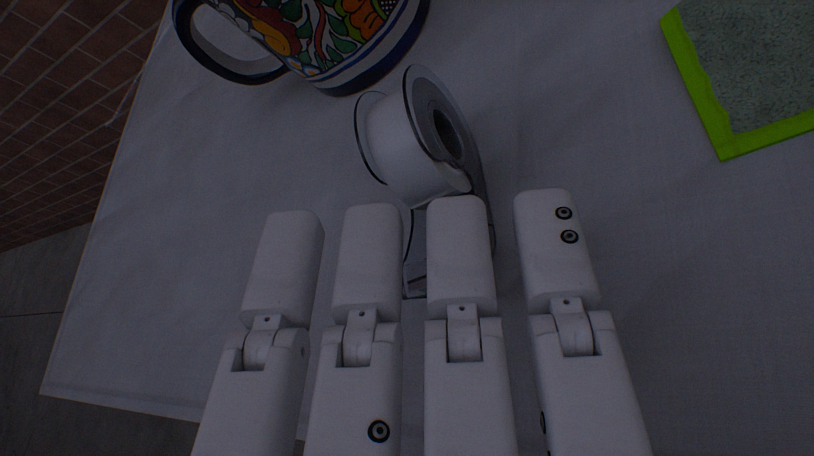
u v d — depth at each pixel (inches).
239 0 7.66
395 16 8.72
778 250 4.80
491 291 3.67
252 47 13.39
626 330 5.40
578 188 6.32
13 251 128.59
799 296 4.58
